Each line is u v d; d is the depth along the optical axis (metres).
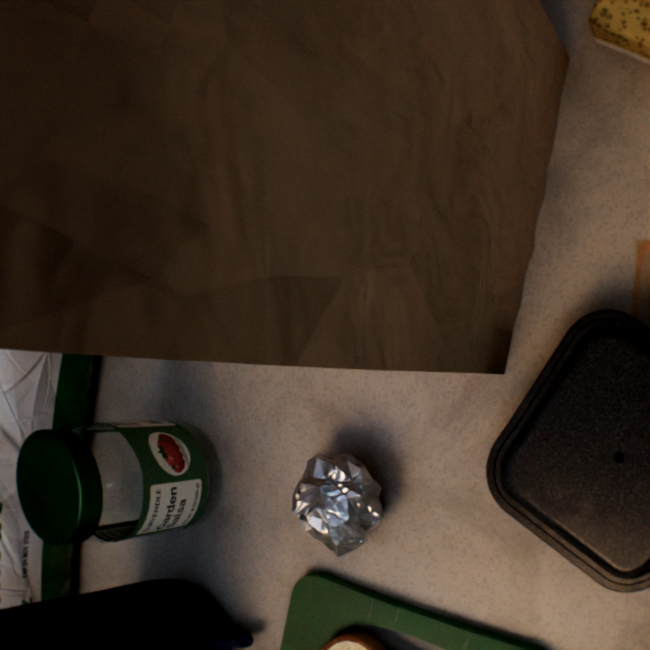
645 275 0.314
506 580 0.337
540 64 0.306
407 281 0.234
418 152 0.229
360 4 0.180
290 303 0.177
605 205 0.327
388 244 0.218
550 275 0.340
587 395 0.287
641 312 0.314
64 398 0.469
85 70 0.112
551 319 0.339
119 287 0.127
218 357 0.155
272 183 0.163
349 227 0.198
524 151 0.317
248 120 0.153
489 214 0.295
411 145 0.222
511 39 0.274
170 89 0.131
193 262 0.145
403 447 0.375
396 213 0.223
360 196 0.200
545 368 0.306
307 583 0.388
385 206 0.214
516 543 0.337
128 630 0.349
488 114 0.272
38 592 0.462
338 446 0.396
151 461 0.384
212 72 0.140
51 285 0.113
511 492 0.302
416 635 0.349
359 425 0.390
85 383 0.487
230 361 0.159
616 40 0.309
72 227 0.114
